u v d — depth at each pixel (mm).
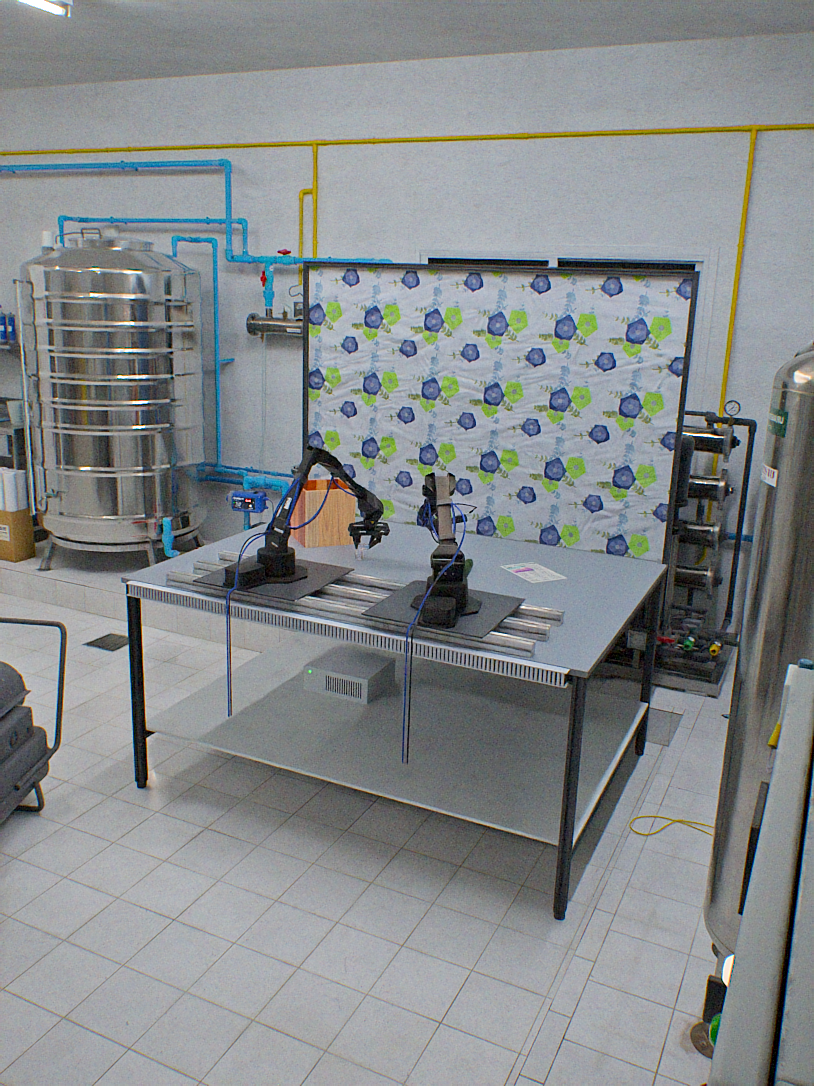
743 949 365
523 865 2959
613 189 4414
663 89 4228
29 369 4952
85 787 3314
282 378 5428
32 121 5801
